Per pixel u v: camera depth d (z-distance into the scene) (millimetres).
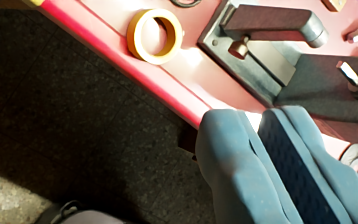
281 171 146
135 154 1545
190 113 588
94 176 1479
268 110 154
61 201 1393
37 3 468
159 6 536
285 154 142
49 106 1360
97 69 1418
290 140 139
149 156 1576
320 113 574
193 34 567
